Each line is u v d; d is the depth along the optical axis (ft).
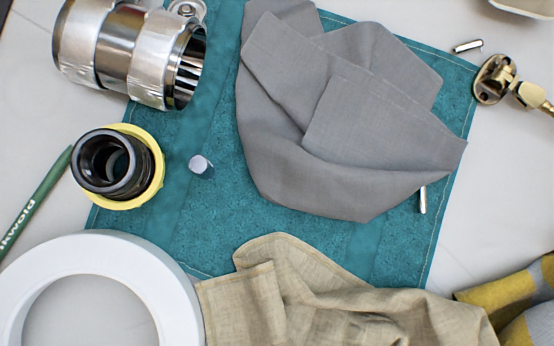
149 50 1.271
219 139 1.519
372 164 1.470
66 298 1.489
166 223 1.498
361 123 1.480
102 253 1.373
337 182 1.393
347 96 1.485
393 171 1.417
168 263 1.422
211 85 1.529
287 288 1.407
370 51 1.494
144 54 1.273
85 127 1.523
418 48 1.556
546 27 1.587
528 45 1.582
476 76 1.539
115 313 1.491
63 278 1.493
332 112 1.475
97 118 1.526
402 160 1.500
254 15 1.529
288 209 1.512
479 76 1.537
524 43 1.582
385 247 1.514
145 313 1.493
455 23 1.579
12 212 1.500
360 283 1.498
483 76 1.533
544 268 1.527
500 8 1.500
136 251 1.385
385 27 1.572
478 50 1.576
